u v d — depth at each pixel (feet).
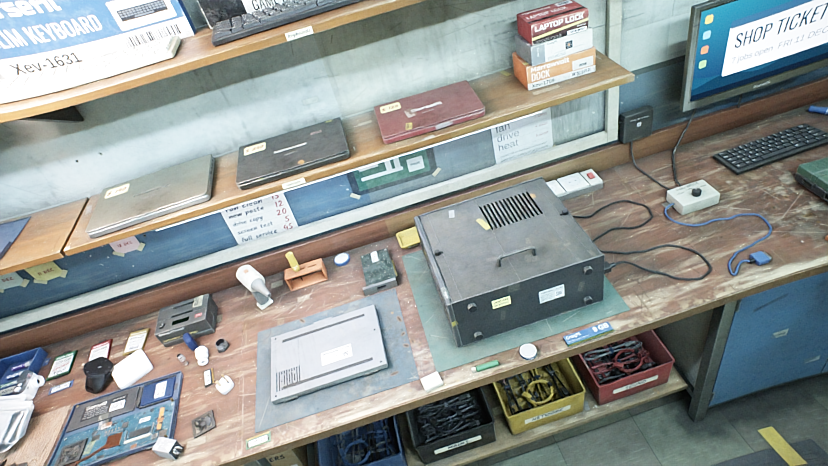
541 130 5.789
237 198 4.453
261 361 5.096
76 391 5.318
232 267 5.882
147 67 3.821
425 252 5.155
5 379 5.667
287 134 4.963
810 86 6.200
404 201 5.866
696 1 5.285
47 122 4.585
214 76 4.668
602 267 4.489
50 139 4.675
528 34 4.542
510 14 4.937
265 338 5.319
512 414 6.074
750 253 4.837
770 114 6.323
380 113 4.890
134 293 5.889
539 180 5.379
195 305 5.589
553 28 4.471
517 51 4.854
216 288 6.010
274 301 5.722
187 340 5.291
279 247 5.958
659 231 5.299
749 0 4.746
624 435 6.238
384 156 4.527
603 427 6.368
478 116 4.580
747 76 5.252
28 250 4.500
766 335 5.302
